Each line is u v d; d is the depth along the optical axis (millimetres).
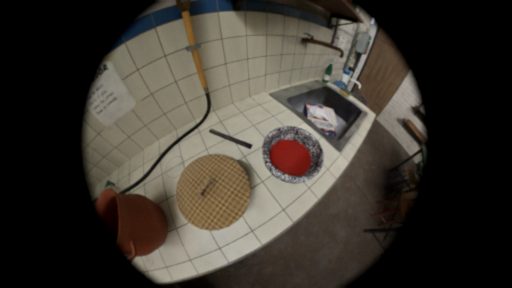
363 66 1433
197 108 487
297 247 772
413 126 930
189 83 382
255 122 496
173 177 350
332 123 567
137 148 395
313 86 710
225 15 247
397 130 1386
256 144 428
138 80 242
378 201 843
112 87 181
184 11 152
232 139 424
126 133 316
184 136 449
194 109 481
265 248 792
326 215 927
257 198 315
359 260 523
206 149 420
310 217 940
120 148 324
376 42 887
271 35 392
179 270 165
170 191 318
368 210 852
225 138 434
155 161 368
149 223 167
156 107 356
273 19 327
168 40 220
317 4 280
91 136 184
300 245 781
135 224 132
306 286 490
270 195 319
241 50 394
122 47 132
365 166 1203
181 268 171
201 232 250
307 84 723
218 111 551
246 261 714
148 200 219
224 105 568
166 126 442
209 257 207
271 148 340
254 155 401
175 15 168
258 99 601
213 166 289
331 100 764
